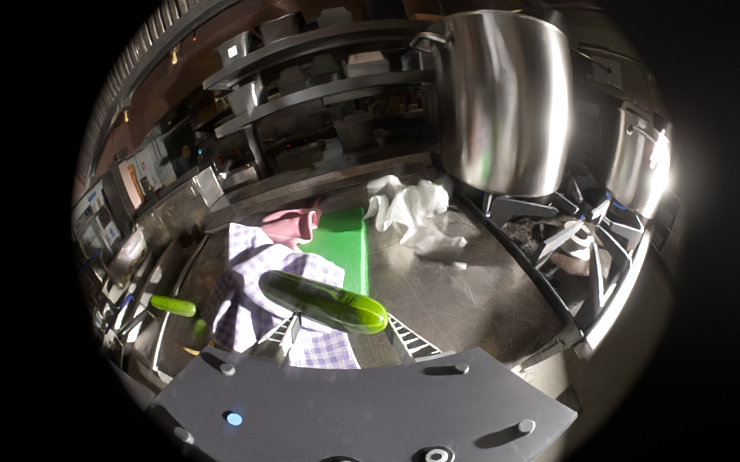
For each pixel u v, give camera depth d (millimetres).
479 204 464
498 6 635
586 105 1088
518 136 252
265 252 255
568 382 371
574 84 1152
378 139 845
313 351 207
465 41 204
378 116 2295
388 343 211
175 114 1133
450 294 254
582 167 427
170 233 538
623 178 191
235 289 246
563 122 207
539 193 298
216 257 410
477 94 256
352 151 933
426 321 228
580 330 125
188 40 479
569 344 137
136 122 699
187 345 181
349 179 517
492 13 133
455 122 334
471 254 306
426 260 316
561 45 114
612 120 174
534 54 149
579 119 1481
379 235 390
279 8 796
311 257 281
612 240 168
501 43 166
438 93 357
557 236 227
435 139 917
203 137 2182
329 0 874
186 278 346
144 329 193
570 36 758
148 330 201
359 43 545
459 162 376
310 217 391
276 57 473
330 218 435
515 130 249
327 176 522
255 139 699
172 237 553
